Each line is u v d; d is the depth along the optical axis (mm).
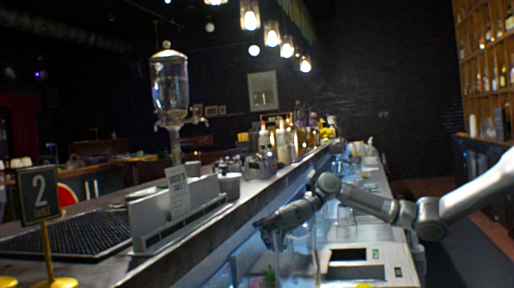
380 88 7655
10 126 8388
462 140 5253
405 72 7512
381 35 7590
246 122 8395
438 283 2774
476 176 4617
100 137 9361
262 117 8275
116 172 4985
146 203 643
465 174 5227
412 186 6829
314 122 2955
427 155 7491
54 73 9636
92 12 6859
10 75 6220
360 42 7702
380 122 7691
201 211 810
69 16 6895
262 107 8276
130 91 9076
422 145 7505
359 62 7732
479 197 1003
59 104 9640
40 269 556
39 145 9196
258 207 1113
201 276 995
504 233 3682
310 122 2888
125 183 6520
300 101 8077
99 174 4651
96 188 4496
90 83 9361
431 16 7319
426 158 7500
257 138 2041
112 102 9219
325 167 3736
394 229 1636
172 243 649
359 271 1268
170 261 613
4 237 781
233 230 902
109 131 9286
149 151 9029
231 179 1024
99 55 9254
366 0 7621
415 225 1131
